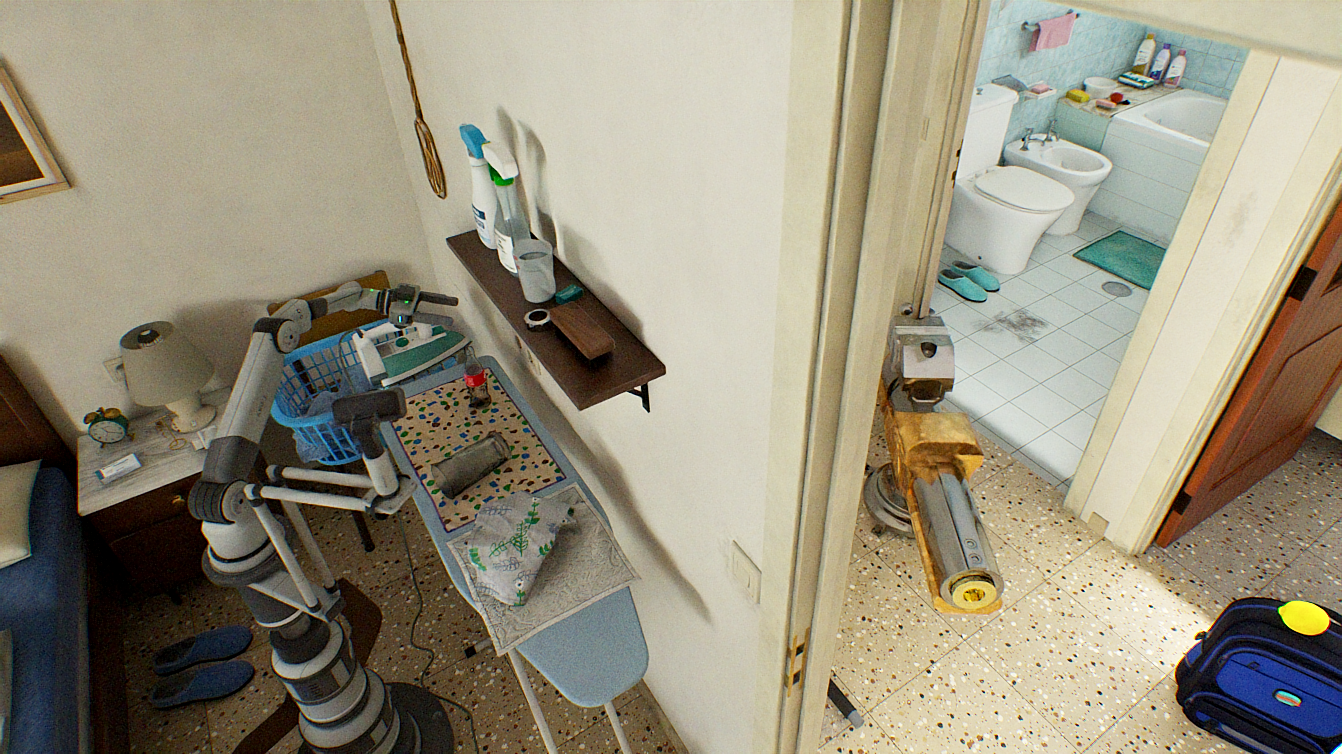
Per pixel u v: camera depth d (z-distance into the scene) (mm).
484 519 1520
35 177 1997
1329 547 2571
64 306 2191
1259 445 2533
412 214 2616
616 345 1291
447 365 2387
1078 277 3894
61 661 1863
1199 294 2073
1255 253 1909
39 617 1898
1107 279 3872
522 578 1465
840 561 1152
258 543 1487
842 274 801
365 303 1798
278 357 1539
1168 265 2105
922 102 734
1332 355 2417
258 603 1556
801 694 1339
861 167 733
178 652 2372
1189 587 2467
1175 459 2292
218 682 2252
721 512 1267
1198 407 2175
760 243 884
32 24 1854
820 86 689
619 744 2129
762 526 1150
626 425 1529
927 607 2437
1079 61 4279
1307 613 1852
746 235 904
